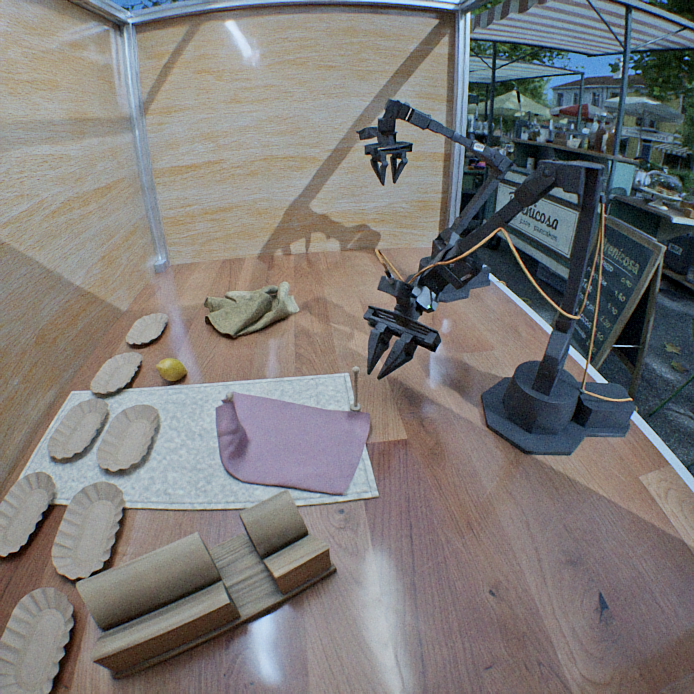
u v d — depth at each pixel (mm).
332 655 329
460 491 514
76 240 793
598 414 568
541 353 811
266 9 953
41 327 654
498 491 508
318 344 870
